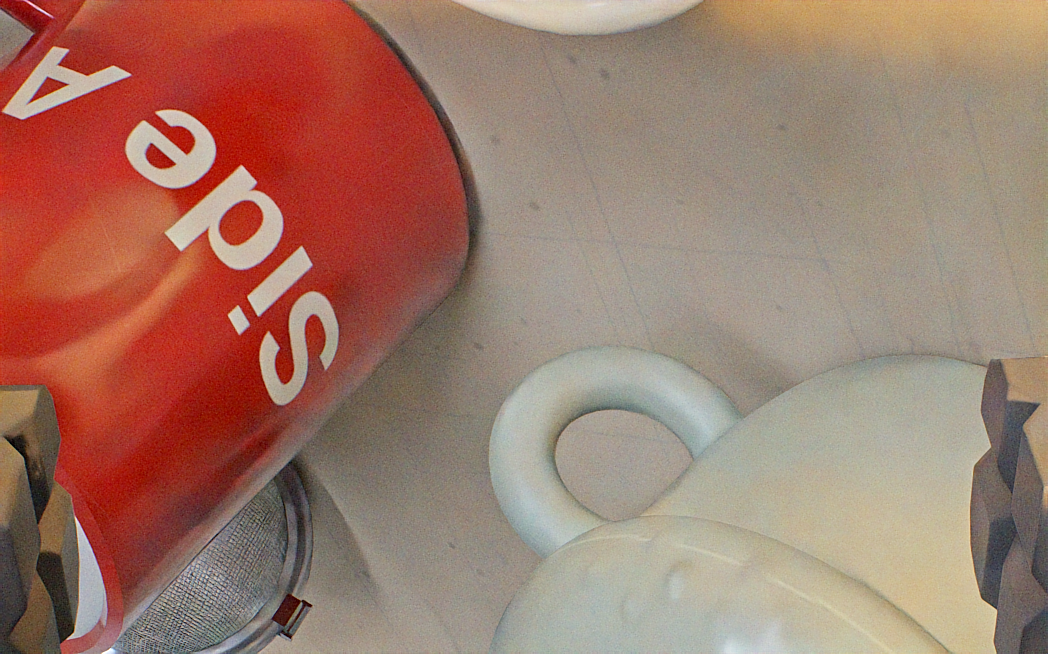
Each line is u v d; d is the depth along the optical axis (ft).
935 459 1.032
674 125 1.144
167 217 1.118
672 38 1.103
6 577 0.455
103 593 1.141
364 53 1.199
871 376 1.086
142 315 1.102
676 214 1.189
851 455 1.033
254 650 1.541
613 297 1.265
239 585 1.506
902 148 1.068
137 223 1.109
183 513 1.147
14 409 0.475
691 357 1.263
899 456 1.031
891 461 1.029
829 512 1.009
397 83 1.208
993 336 1.120
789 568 0.966
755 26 1.067
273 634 1.546
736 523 1.011
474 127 1.231
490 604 1.570
